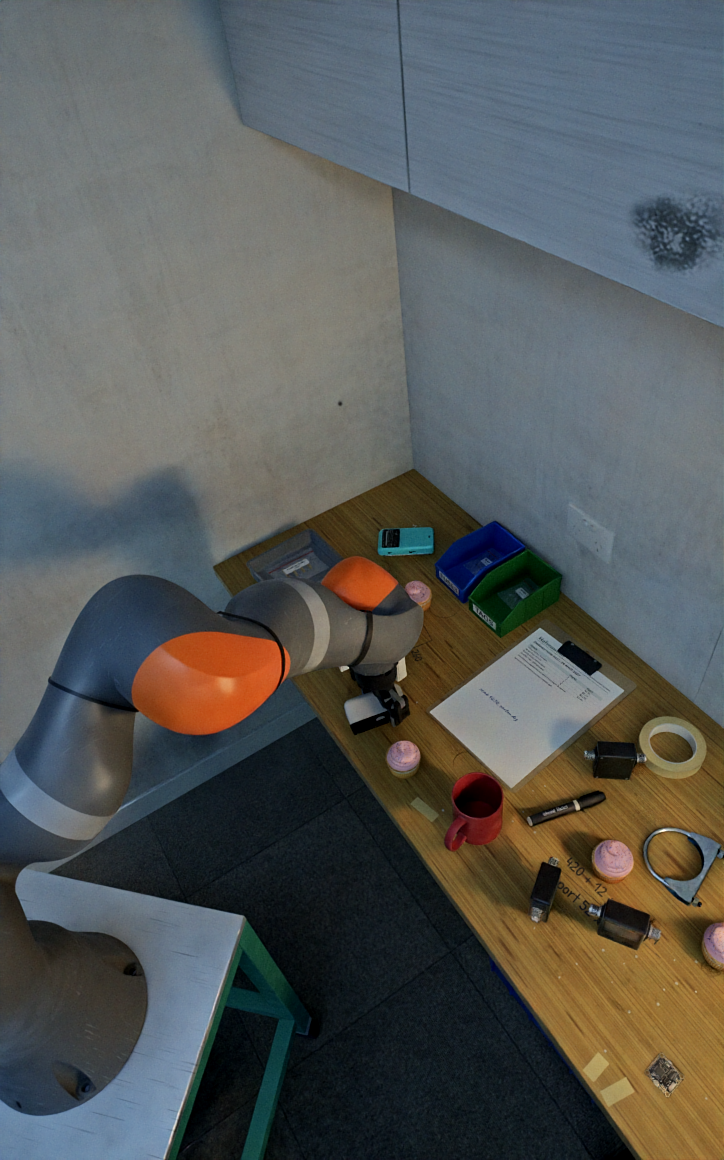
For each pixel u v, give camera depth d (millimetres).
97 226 1157
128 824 2090
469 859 1178
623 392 1125
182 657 761
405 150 855
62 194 1105
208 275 1301
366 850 1979
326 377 1571
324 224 1363
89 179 1112
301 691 1446
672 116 556
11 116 1016
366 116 888
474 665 1439
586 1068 968
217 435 1509
